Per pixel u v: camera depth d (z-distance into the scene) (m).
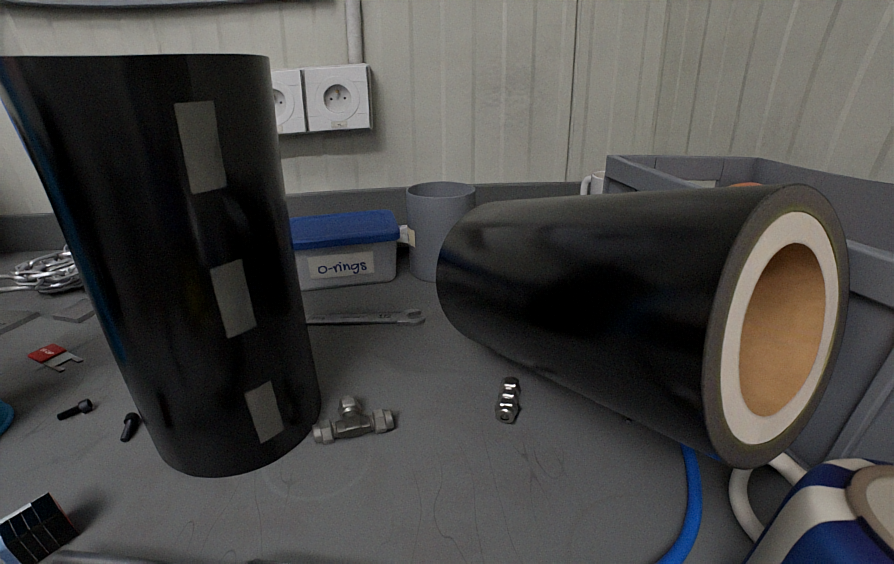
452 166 0.679
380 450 0.274
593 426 0.289
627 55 0.631
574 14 0.597
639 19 0.609
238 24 0.550
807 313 0.188
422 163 0.671
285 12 0.552
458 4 0.576
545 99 0.649
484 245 0.290
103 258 0.182
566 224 0.229
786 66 0.417
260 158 0.211
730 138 0.509
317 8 0.556
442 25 0.586
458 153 0.671
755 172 0.443
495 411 0.297
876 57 0.338
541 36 0.607
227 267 0.206
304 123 0.572
